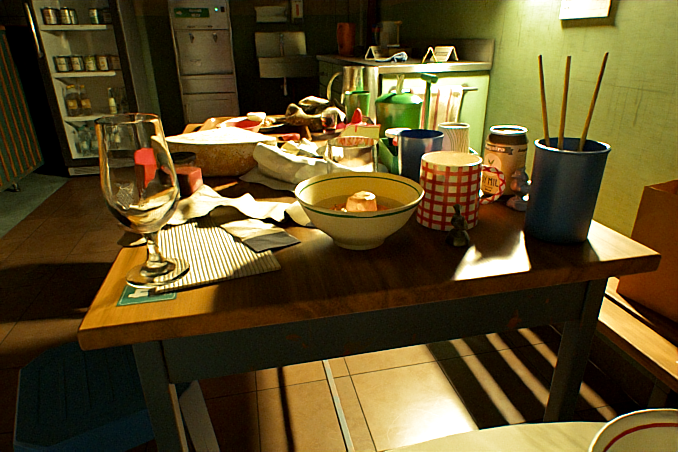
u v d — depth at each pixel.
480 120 1.969
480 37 1.945
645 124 1.193
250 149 0.882
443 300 0.510
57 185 3.390
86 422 0.704
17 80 3.276
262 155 0.831
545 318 0.610
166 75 3.941
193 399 0.791
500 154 0.707
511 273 0.519
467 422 1.255
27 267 2.160
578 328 0.628
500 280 0.515
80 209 2.897
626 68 1.233
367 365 1.479
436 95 1.814
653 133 1.172
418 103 1.092
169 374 0.514
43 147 3.589
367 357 1.516
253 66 4.067
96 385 0.781
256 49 4.005
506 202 0.721
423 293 0.498
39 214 2.824
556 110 1.523
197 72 3.792
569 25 1.426
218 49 3.758
